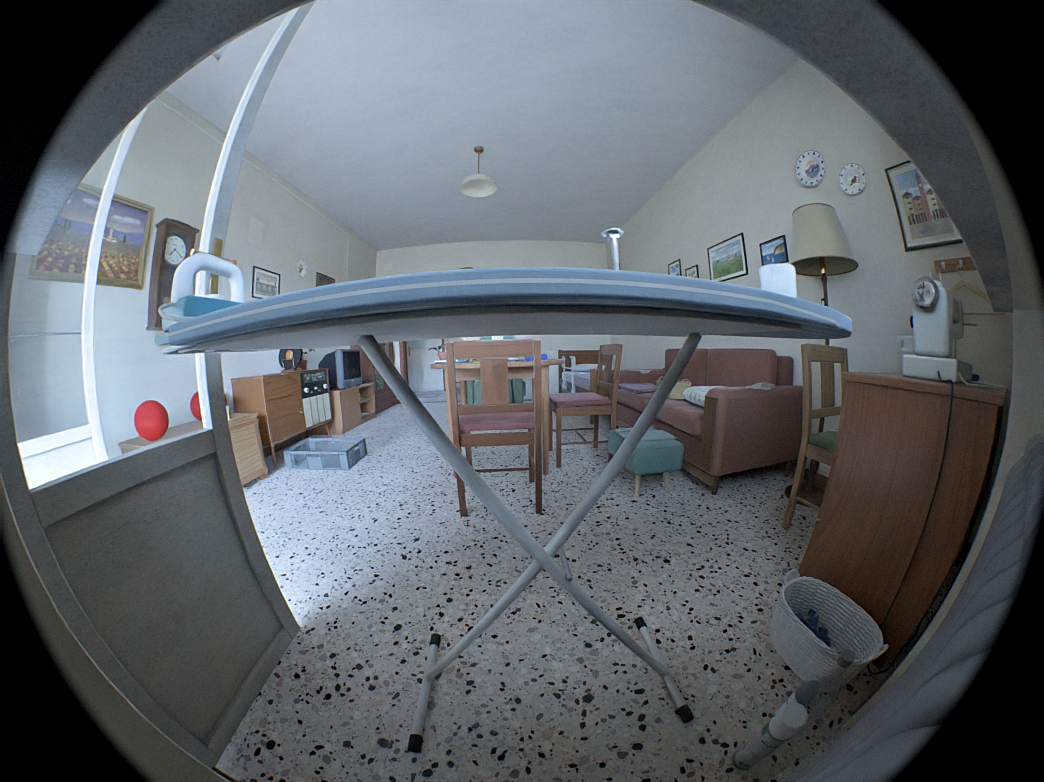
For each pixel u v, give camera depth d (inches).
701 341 101.94
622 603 31.57
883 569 12.91
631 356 170.68
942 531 7.39
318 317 8.82
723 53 32.45
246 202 63.79
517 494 65.65
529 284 8.61
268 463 78.76
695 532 44.56
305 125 56.22
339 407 116.31
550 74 52.58
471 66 48.70
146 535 9.59
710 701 15.38
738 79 39.22
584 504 18.36
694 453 62.47
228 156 14.31
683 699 16.10
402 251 187.72
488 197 129.25
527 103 65.25
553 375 206.11
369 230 150.47
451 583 36.86
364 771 9.92
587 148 88.64
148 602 7.65
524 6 29.72
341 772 9.13
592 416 128.48
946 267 13.92
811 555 23.45
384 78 47.60
